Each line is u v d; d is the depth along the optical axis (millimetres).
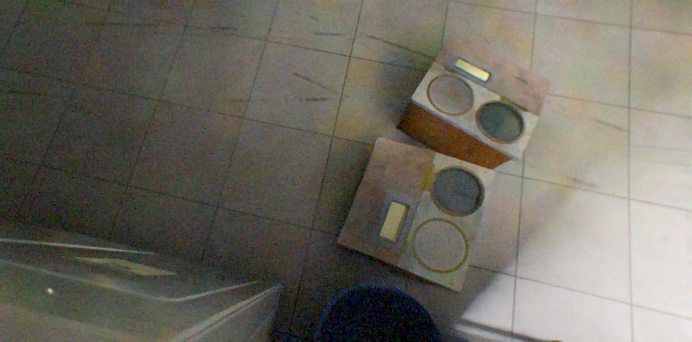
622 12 1267
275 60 1253
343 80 1225
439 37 1261
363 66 1238
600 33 1248
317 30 1281
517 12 1280
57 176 1159
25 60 1277
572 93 1191
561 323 1006
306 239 1085
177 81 1241
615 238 1064
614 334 997
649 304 1016
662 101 1175
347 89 1216
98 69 1261
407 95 1204
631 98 1181
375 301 1029
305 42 1269
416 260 864
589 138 1148
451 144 1055
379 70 1232
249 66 1249
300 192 1125
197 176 1147
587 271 1041
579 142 1145
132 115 1210
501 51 1240
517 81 1018
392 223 909
